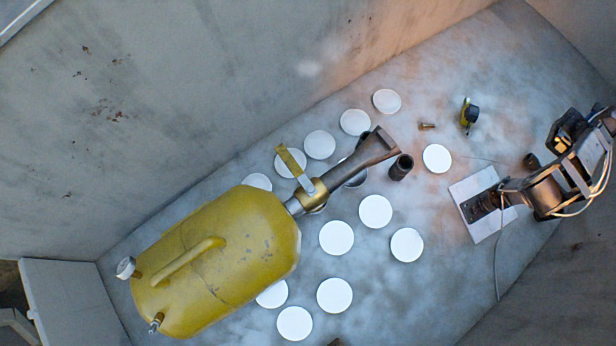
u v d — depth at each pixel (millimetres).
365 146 669
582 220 634
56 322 462
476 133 858
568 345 346
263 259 513
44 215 451
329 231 764
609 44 831
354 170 650
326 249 749
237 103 644
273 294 713
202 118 603
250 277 513
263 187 808
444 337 666
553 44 1007
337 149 850
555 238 699
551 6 994
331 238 758
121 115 434
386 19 718
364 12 635
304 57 656
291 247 555
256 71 591
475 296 697
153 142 552
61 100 320
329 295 710
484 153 835
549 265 616
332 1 539
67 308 522
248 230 509
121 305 708
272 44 549
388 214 774
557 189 396
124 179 574
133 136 495
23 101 270
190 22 383
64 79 301
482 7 1046
